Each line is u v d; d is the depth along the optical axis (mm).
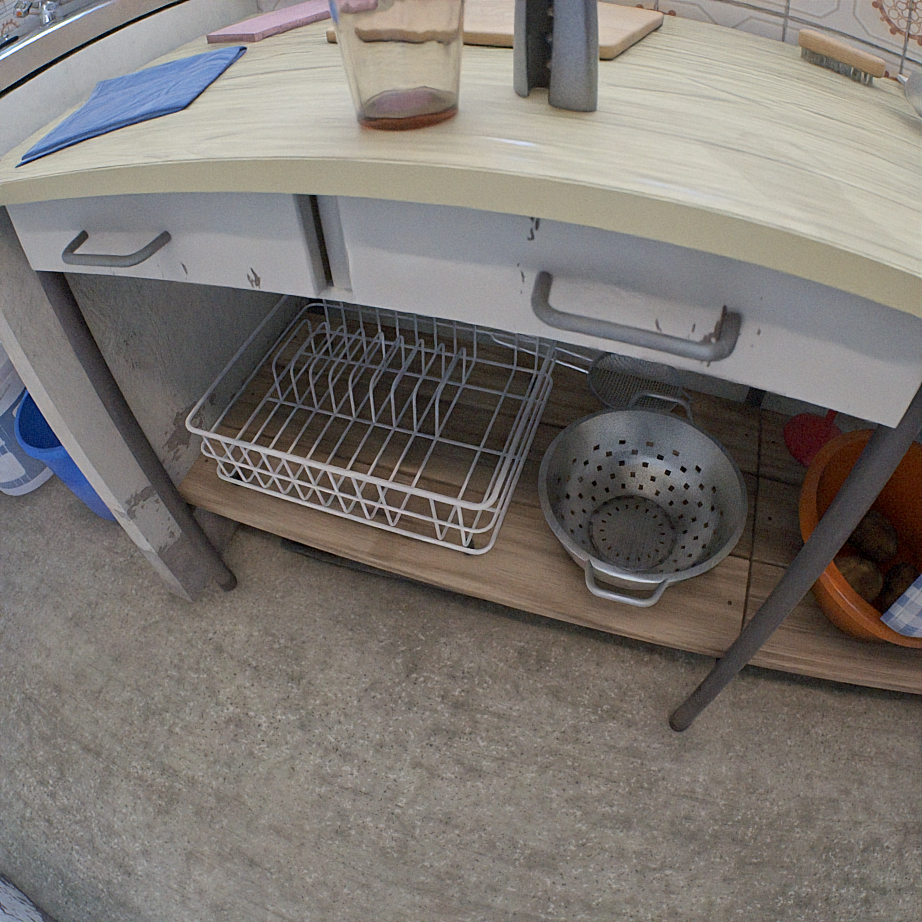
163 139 336
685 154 276
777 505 778
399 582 979
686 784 756
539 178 258
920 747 727
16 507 1087
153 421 784
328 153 285
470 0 514
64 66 444
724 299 294
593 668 878
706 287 293
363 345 995
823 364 298
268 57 452
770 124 317
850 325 274
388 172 279
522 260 320
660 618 692
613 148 278
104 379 612
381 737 824
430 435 846
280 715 843
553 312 299
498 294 342
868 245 229
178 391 823
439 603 954
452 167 267
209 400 899
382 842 726
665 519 752
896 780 702
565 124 298
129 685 861
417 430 849
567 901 664
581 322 295
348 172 285
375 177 283
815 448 807
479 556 754
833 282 241
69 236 413
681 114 316
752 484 801
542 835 728
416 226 324
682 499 752
